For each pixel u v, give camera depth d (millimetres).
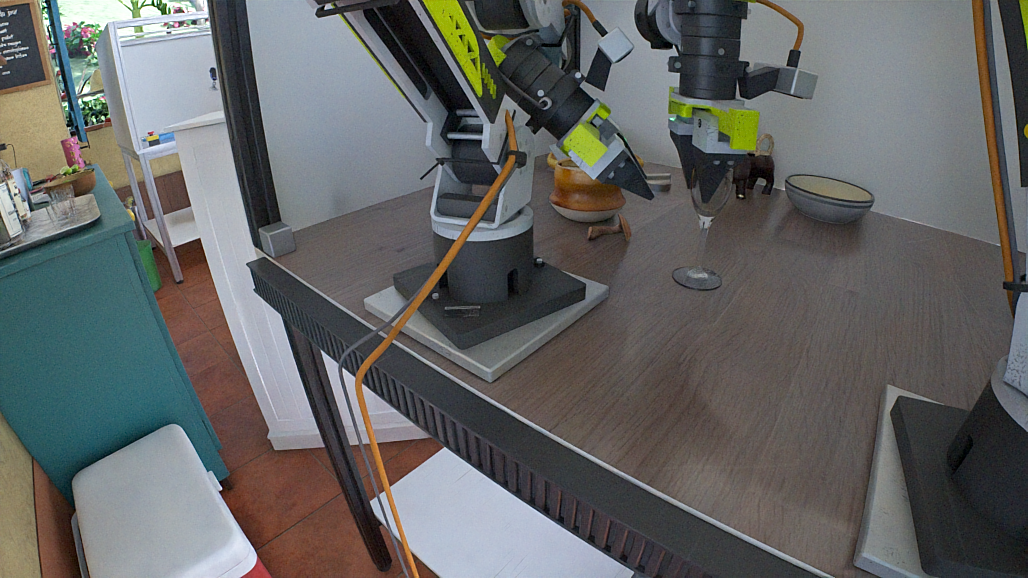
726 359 374
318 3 232
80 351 822
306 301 489
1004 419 173
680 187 842
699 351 387
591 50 1013
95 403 867
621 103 1018
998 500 170
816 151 774
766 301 458
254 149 568
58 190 1025
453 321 390
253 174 570
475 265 399
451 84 360
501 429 319
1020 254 558
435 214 408
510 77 424
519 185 409
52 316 760
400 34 303
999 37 491
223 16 470
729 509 243
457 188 436
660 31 415
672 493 258
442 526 913
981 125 557
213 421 1479
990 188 578
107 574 604
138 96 2675
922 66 591
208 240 1056
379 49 290
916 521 197
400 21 298
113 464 834
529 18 382
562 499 284
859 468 255
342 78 664
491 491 998
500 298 417
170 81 2821
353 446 1411
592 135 372
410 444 1427
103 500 744
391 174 794
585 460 291
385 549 996
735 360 372
